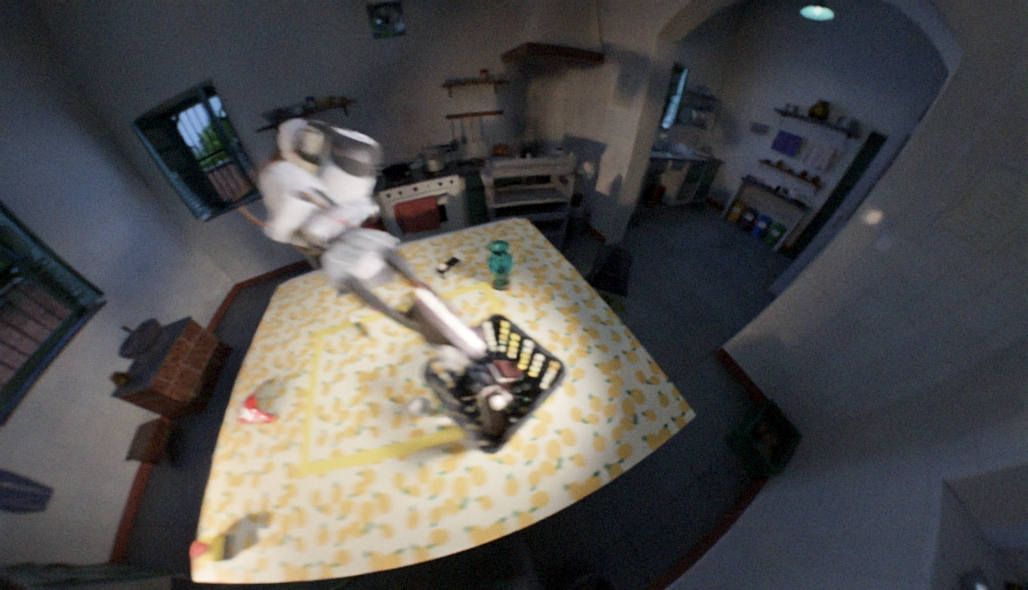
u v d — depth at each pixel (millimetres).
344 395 609
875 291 427
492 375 548
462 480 457
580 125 2169
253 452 438
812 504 365
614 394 597
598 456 480
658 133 2857
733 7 1513
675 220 2955
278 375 639
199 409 1013
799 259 1436
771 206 2473
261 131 1362
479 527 379
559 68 1922
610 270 1774
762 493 632
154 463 646
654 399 569
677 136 2991
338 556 302
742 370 1171
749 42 1739
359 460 475
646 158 1794
